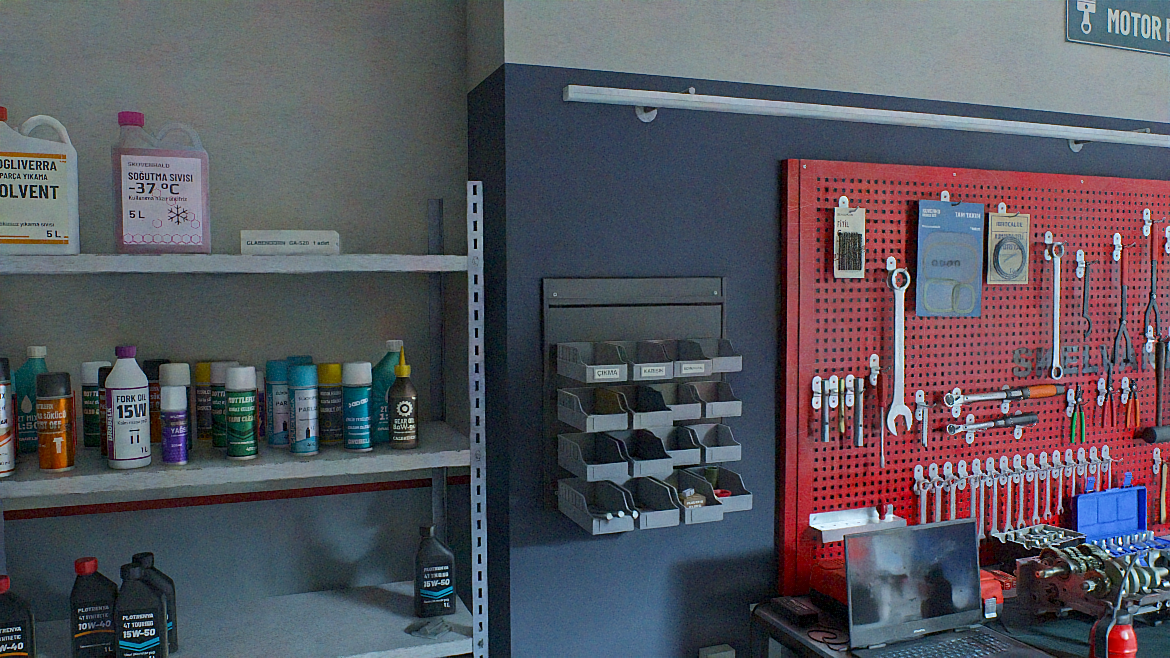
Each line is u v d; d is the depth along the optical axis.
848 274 2.456
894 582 2.108
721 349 2.351
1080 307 2.813
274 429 2.069
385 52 2.426
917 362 2.592
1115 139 2.538
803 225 2.431
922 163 2.606
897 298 2.508
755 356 2.438
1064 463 2.822
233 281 2.319
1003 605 2.385
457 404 2.546
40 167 1.769
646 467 2.092
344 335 2.426
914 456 2.605
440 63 2.480
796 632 2.226
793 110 2.150
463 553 2.574
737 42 2.371
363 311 2.441
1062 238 2.771
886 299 2.541
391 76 2.435
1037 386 2.723
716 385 2.373
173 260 1.805
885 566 2.102
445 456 2.025
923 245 2.540
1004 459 2.728
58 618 2.210
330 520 2.437
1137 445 2.939
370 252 2.440
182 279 2.276
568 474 2.250
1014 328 2.718
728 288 2.398
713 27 2.344
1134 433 2.930
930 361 2.608
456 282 2.528
